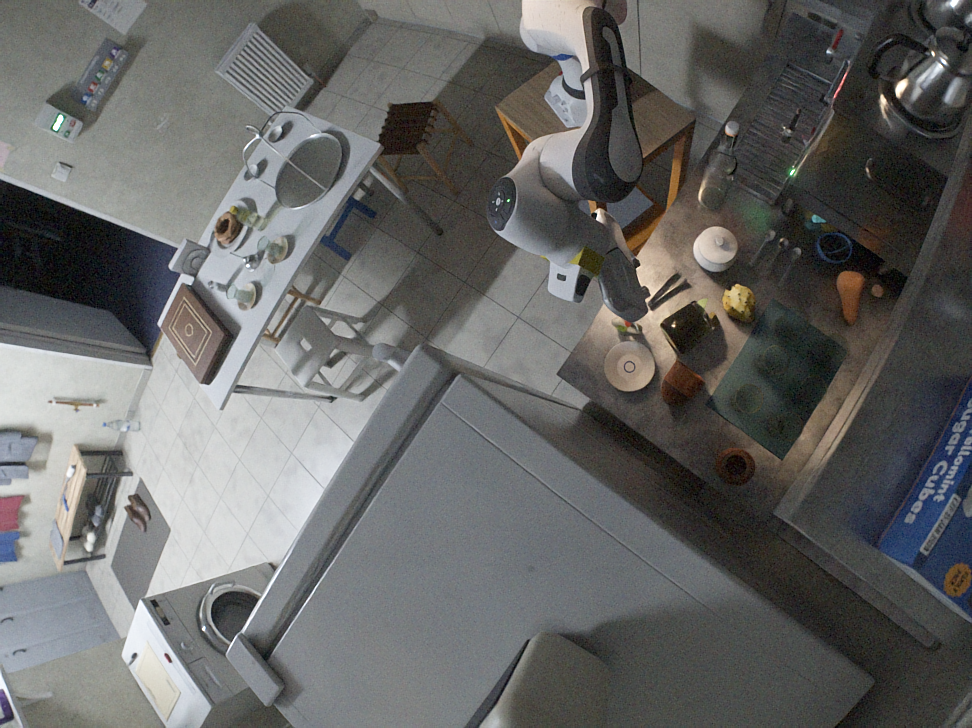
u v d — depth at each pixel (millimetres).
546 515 396
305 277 2396
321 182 1473
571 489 391
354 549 457
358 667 441
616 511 376
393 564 440
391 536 444
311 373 1754
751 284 886
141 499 2767
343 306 2276
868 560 250
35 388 2080
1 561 2186
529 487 404
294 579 486
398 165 2074
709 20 1184
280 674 477
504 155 2070
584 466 391
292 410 2316
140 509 2686
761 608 321
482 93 2164
